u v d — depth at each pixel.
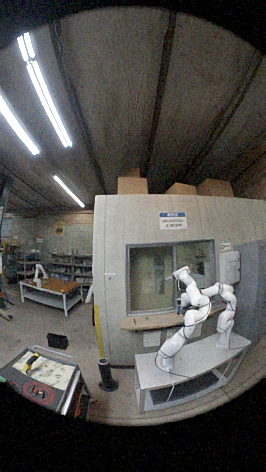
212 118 1.414
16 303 2.050
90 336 1.671
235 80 0.542
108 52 0.570
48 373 0.238
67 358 0.901
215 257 1.346
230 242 1.394
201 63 0.551
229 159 2.348
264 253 0.901
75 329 1.824
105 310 1.179
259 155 1.559
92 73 0.855
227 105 1.067
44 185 3.201
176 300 1.244
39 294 2.860
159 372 0.401
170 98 1.264
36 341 1.028
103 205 1.525
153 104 1.419
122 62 0.736
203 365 0.352
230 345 0.440
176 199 1.555
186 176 3.262
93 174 3.207
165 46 0.459
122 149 2.363
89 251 4.927
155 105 1.431
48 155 2.263
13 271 3.516
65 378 0.254
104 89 1.129
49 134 1.726
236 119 1.267
